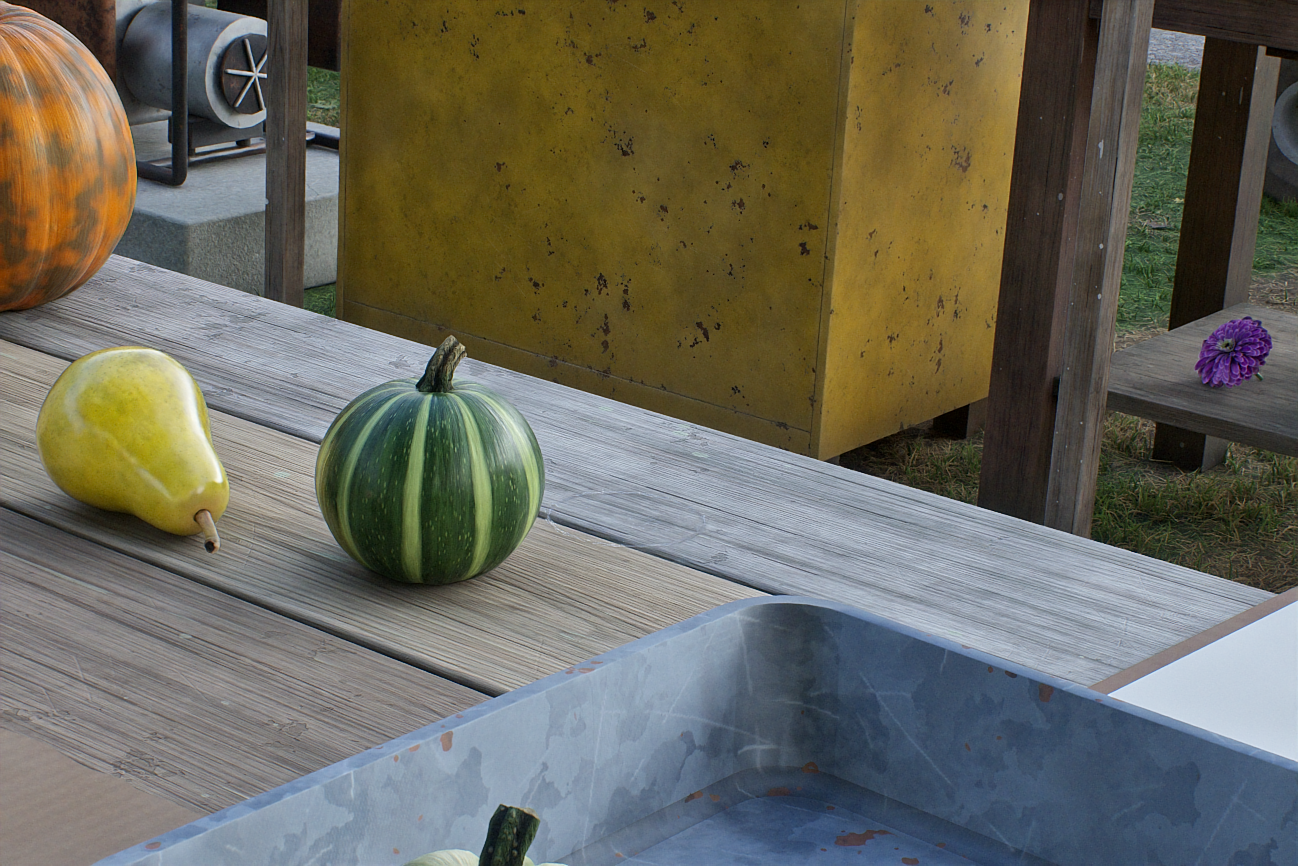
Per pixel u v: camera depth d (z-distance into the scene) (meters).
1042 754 0.792
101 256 1.307
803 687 0.843
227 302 1.357
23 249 1.259
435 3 3.725
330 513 0.978
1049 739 0.790
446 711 0.888
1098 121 2.977
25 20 1.303
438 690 0.905
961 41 3.517
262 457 1.127
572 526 1.074
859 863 0.797
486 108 3.709
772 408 3.509
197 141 4.439
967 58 3.540
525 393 1.237
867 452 3.714
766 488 1.128
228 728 0.866
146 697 0.885
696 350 3.568
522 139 3.680
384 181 3.864
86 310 1.327
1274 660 0.963
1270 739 0.895
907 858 0.802
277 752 0.850
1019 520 1.108
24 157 1.245
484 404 0.979
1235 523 3.505
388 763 0.716
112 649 0.922
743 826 0.816
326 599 0.978
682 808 0.817
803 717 0.844
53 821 0.788
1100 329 3.038
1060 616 1.005
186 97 4.284
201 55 4.371
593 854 0.785
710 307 3.537
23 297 1.291
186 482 1.012
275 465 1.118
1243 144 3.579
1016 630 0.989
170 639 0.933
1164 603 1.025
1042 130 3.197
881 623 0.828
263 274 4.285
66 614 0.950
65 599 0.963
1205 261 3.652
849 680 0.835
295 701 0.889
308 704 0.887
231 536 1.035
